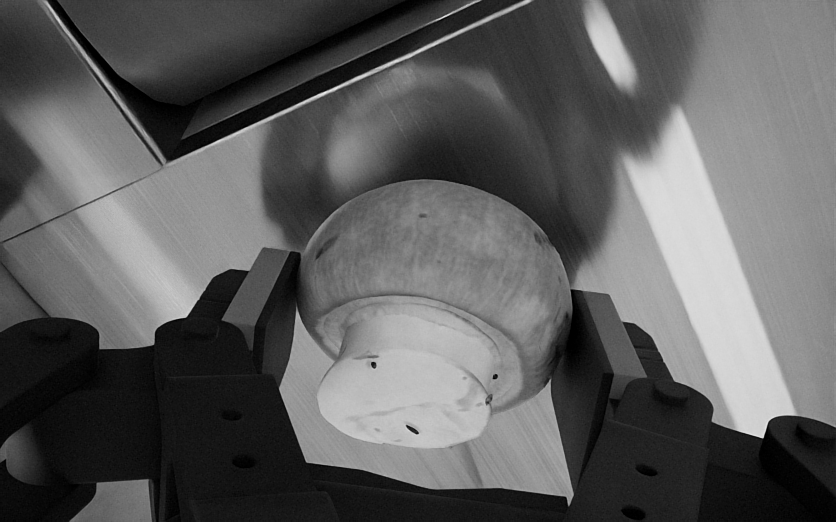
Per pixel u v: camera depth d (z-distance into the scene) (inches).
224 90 7.55
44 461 4.74
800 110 6.24
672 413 4.86
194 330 4.90
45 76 6.40
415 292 5.62
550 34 6.03
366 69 6.30
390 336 5.73
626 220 6.81
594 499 3.65
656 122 6.34
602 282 7.14
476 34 6.05
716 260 6.97
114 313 7.58
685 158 6.49
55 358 4.54
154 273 7.33
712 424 5.23
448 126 6.45
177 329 5.02
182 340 4.91
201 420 3.81
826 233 6.78
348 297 5.80
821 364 7.49
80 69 6.36
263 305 5.57
